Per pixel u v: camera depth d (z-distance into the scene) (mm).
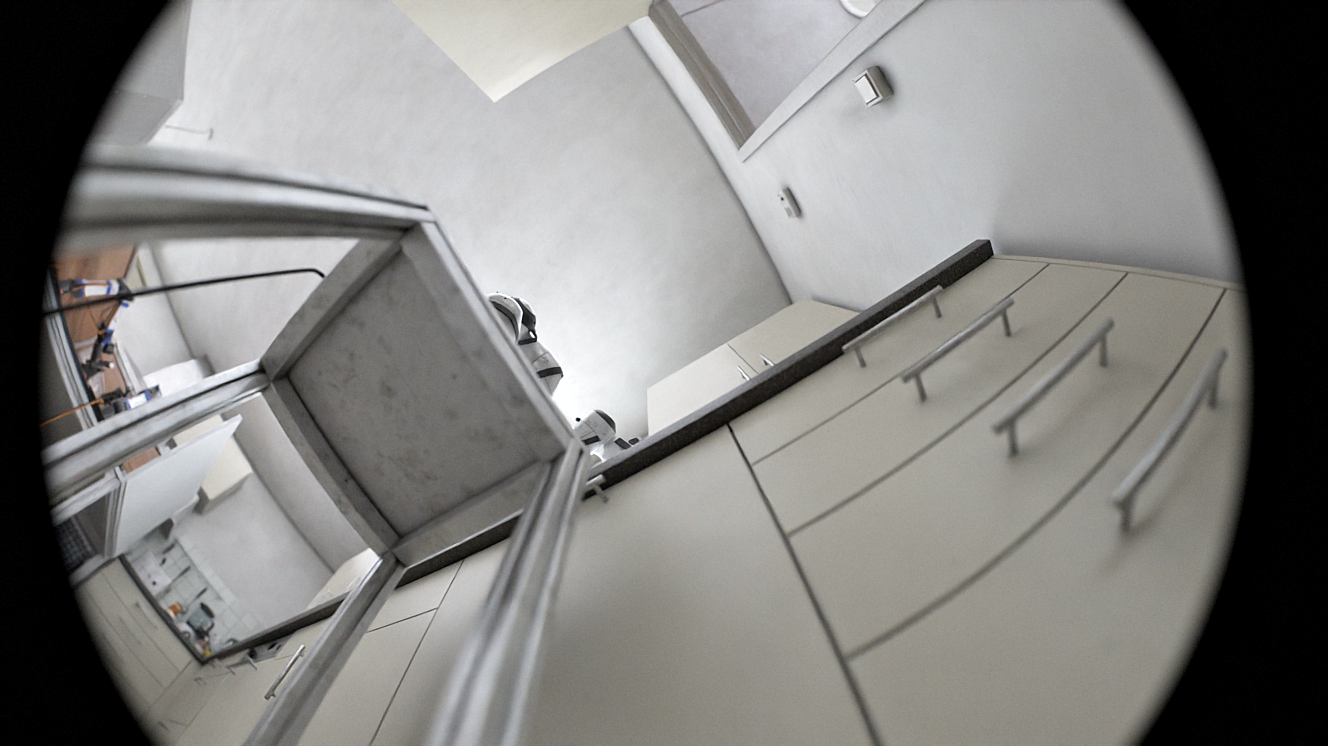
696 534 441
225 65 1514
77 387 523
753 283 2186
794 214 1421
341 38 1620
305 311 400
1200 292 166
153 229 102
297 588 2401
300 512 2653
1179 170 162
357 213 272
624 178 2015
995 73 359
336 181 250
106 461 165
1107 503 159
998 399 317
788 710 207
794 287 2029
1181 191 171
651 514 530
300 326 405
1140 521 130
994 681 139
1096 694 87
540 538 304
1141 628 90
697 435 652
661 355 2300
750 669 253
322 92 1731
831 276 1494
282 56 1591
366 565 1965
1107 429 195
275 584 2221
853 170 928
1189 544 90
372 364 461
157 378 1690
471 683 183
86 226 61
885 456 367
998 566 196
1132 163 226
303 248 2042
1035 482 221
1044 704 107
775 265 2133
